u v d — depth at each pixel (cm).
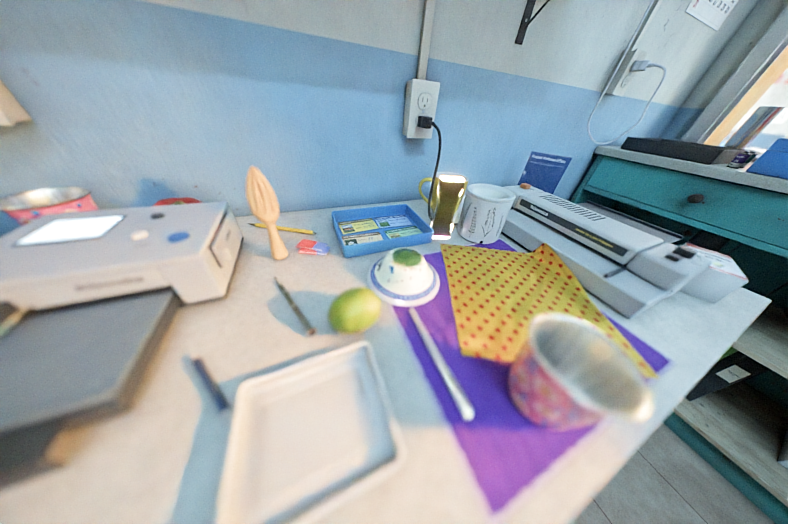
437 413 20.9
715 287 36.8
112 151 35.5
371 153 52.8
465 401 21.2
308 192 52.1
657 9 61.1
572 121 74.5
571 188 98.8
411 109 47.3
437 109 53.1
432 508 15.9
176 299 26.3
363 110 46.8
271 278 33.7
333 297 31.7
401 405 21.2
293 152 46.0
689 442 80.2
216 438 18.1
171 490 15.6
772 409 82.9
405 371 23.9
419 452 18.4
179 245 25.6
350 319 24.0
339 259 39.1
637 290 32.7
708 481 72.8
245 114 39.5
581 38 58.0
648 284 34.1
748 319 35.2
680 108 97.7
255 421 19.0
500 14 46.9
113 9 28.4
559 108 68.8
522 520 15.8
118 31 29.5
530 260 43.7
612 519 64.0
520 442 19.5
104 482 15.6
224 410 19.1
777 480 65.7
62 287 21.1
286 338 25.8
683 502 68.2
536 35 52.6
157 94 34.0
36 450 14.4
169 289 25.6
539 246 43.4
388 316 29.7
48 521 14.0
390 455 17.9
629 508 66.1
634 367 16.9
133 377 19.1
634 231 40.4
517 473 17.8
